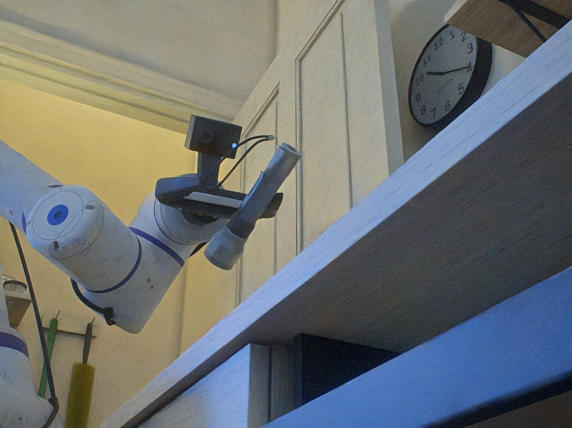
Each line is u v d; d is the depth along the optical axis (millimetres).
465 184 370
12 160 1010
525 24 1298
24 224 953
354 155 1530
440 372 331
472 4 1258
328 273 459
